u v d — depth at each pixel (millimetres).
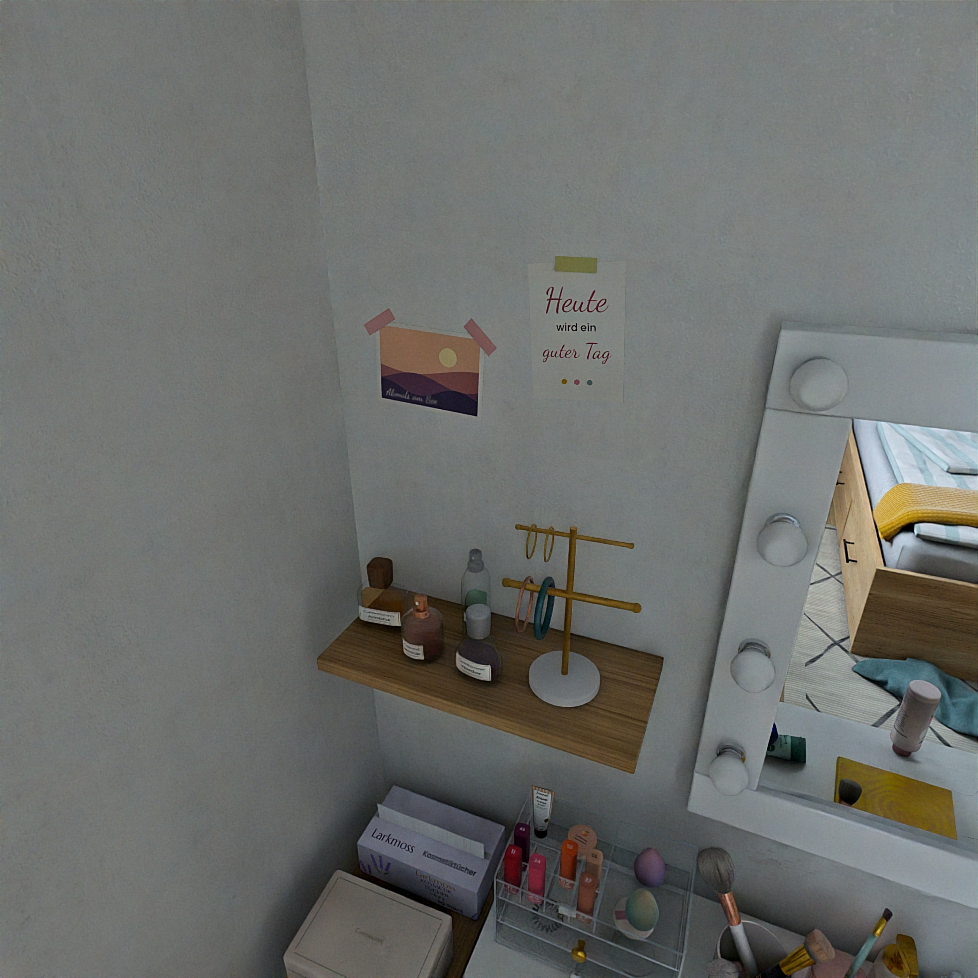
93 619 569
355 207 736
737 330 627
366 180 717
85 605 559
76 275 503
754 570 674
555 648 831
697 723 840
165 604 641
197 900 761
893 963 779
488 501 829
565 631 740
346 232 753
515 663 806
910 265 551
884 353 546
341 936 861
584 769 959
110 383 545
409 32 636
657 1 546
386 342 791
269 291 699
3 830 526
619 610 817
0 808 520
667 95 571
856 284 572
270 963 932
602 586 812
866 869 773
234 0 594
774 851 877
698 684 815
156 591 628
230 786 781
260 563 762
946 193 522
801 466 611
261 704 810
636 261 638
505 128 636
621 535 771
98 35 488
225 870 800
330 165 727
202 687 708
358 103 685
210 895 781
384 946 850
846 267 570
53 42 460
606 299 663
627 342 674
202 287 616
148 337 571
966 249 531
